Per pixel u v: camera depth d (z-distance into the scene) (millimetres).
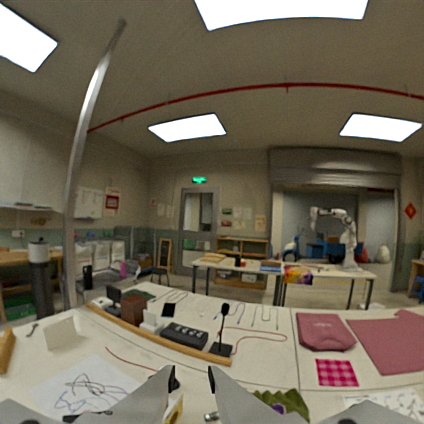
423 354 353
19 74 1028
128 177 3780
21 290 1574
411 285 2093
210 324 876
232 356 619
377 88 1122
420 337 455
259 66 1415
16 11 430
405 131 1710
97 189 2992
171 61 1395
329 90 1540
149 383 76
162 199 4338
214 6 793
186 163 4167
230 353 616
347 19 681
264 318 945
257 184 3598
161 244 4067
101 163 3032
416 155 2271
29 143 1678
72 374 373
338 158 2886
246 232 3627
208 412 346
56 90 1502
